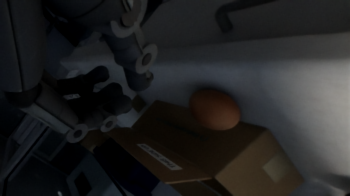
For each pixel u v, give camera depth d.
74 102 0.137
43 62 0.076
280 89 0.153
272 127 0.201
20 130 3.621
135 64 0.101
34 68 0.072
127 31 0.082
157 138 0.327
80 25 2.683
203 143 0.256
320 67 0.119
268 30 0.183
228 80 0.187
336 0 0.151
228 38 0.216
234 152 0.220
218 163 0.227
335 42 0.118
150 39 0.365
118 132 0.374
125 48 0.093
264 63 0.147
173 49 0.249
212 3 0.276
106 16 0.070
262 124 0.209
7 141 3.819
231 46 0.179
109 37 0.089
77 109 0.136
